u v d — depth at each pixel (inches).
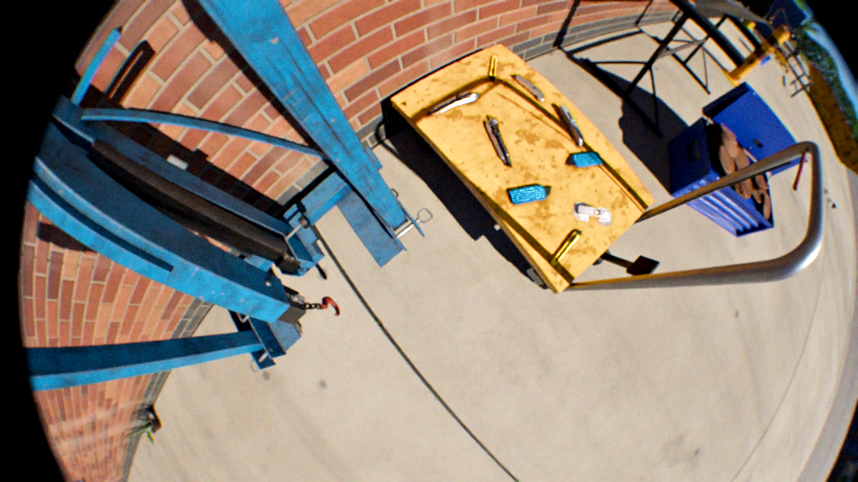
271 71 7.54
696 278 11.47
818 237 4.01
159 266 9.39
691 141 35.23
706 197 37.03
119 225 6.16
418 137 38.29
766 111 18.42
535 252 29.29
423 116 30.43
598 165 30.17
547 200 29.73
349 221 36.53
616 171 30.15
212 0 2.65
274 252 26.14
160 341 15.26
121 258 6.71
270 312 20.22
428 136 30.22
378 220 36.55
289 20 5.94
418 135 37.53
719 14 54.06
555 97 30.87
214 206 17.17
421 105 30.56
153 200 10.36
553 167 30.05
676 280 13.20
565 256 29.29
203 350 20.82
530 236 29.41
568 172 30.03
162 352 14.93
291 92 9.34
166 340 16.13
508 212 29.58
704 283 10.96
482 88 30.83
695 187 36.73
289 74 8.38
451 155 30.04
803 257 4.70
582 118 30.67
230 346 25.55
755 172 12.57
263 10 4.69
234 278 15.75
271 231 27.24
